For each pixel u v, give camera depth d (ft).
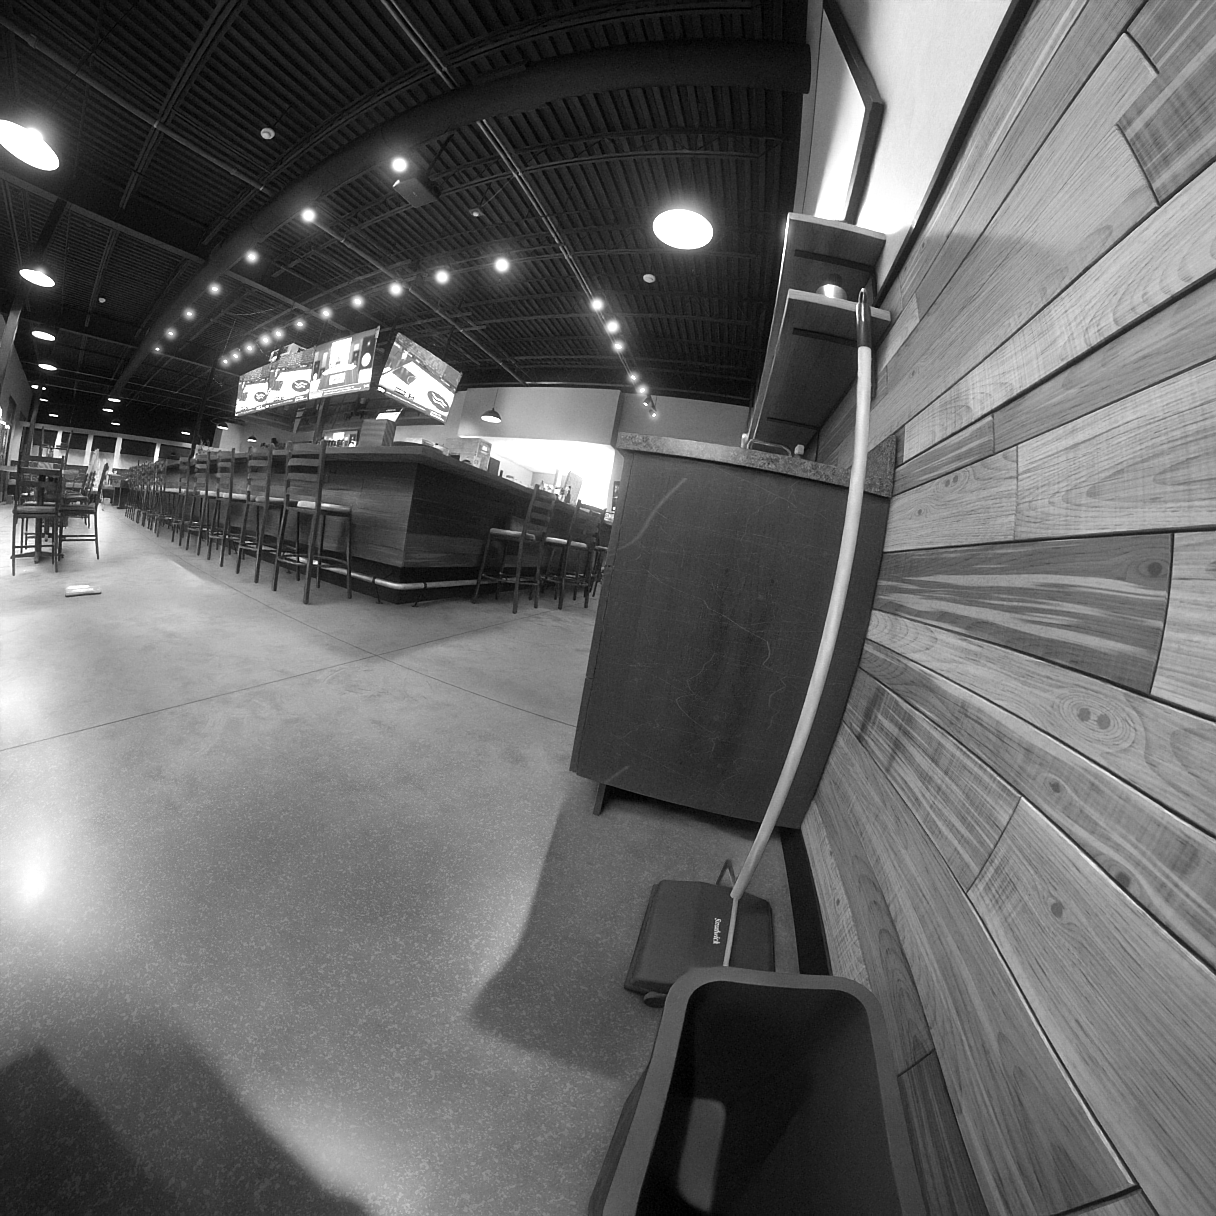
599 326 21.817
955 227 0.994
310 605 7.185
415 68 3.825
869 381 1.339
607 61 3.352
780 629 2.557
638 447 2.702
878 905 1.215
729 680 2.673
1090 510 0.580
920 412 1.848
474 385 31.671
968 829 0.881
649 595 2.789
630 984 1.419
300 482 9.378
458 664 5.950
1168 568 0.287
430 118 4.747
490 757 3.595
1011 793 0.739
